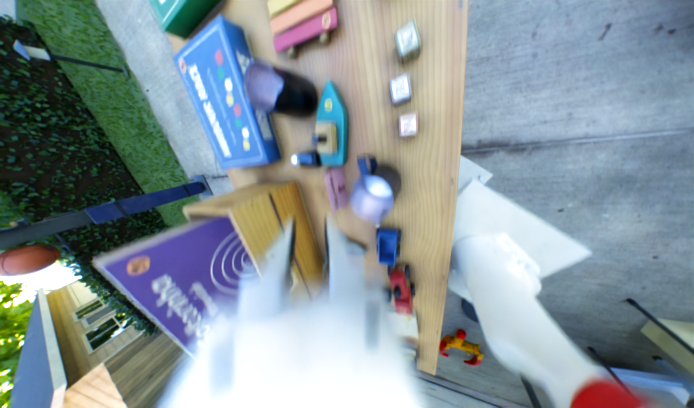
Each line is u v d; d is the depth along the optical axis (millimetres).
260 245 302
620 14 519
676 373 844
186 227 304
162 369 2540
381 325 51
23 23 1960
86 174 2421
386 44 242
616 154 658
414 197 327
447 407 1789
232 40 280
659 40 510
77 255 2324
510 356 205
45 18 1813
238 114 333
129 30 1394
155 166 2266
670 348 778
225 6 302
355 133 317
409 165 306
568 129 684
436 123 262
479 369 1579
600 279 870
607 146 659
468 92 762
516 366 204
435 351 518
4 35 1863
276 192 345
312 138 260
